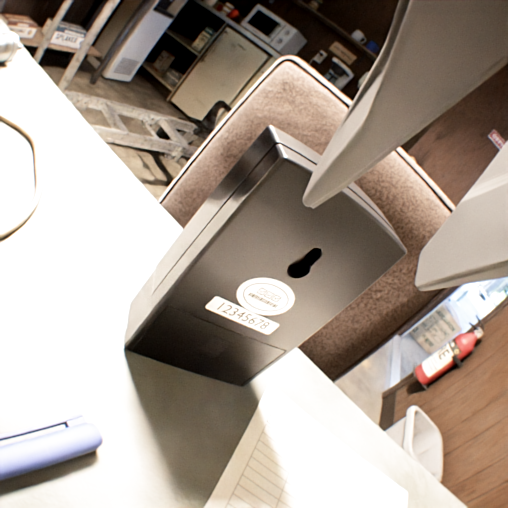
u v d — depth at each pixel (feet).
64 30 5.578
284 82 1.663
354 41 8.230
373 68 0.241
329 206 0.394
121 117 6.914
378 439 0.746
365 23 8.507
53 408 0.362
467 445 3.142
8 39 0.716
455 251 0.271
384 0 8.079
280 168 0.357
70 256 0.554
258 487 0.465
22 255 0.481
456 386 4.327
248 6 9.537
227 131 1.804
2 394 0.323
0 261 0.442
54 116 0.794
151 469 0.390
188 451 0.447
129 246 0.677
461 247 0.267
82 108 4.556
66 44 5.922
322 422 0.674
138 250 0.687
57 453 0.297
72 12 6.281
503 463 2.429
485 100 6.453
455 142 7.001
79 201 0.660
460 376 4.437
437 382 4.853
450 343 4.771
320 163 0.266
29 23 4.829
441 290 1.552
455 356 4.606
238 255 0.420
